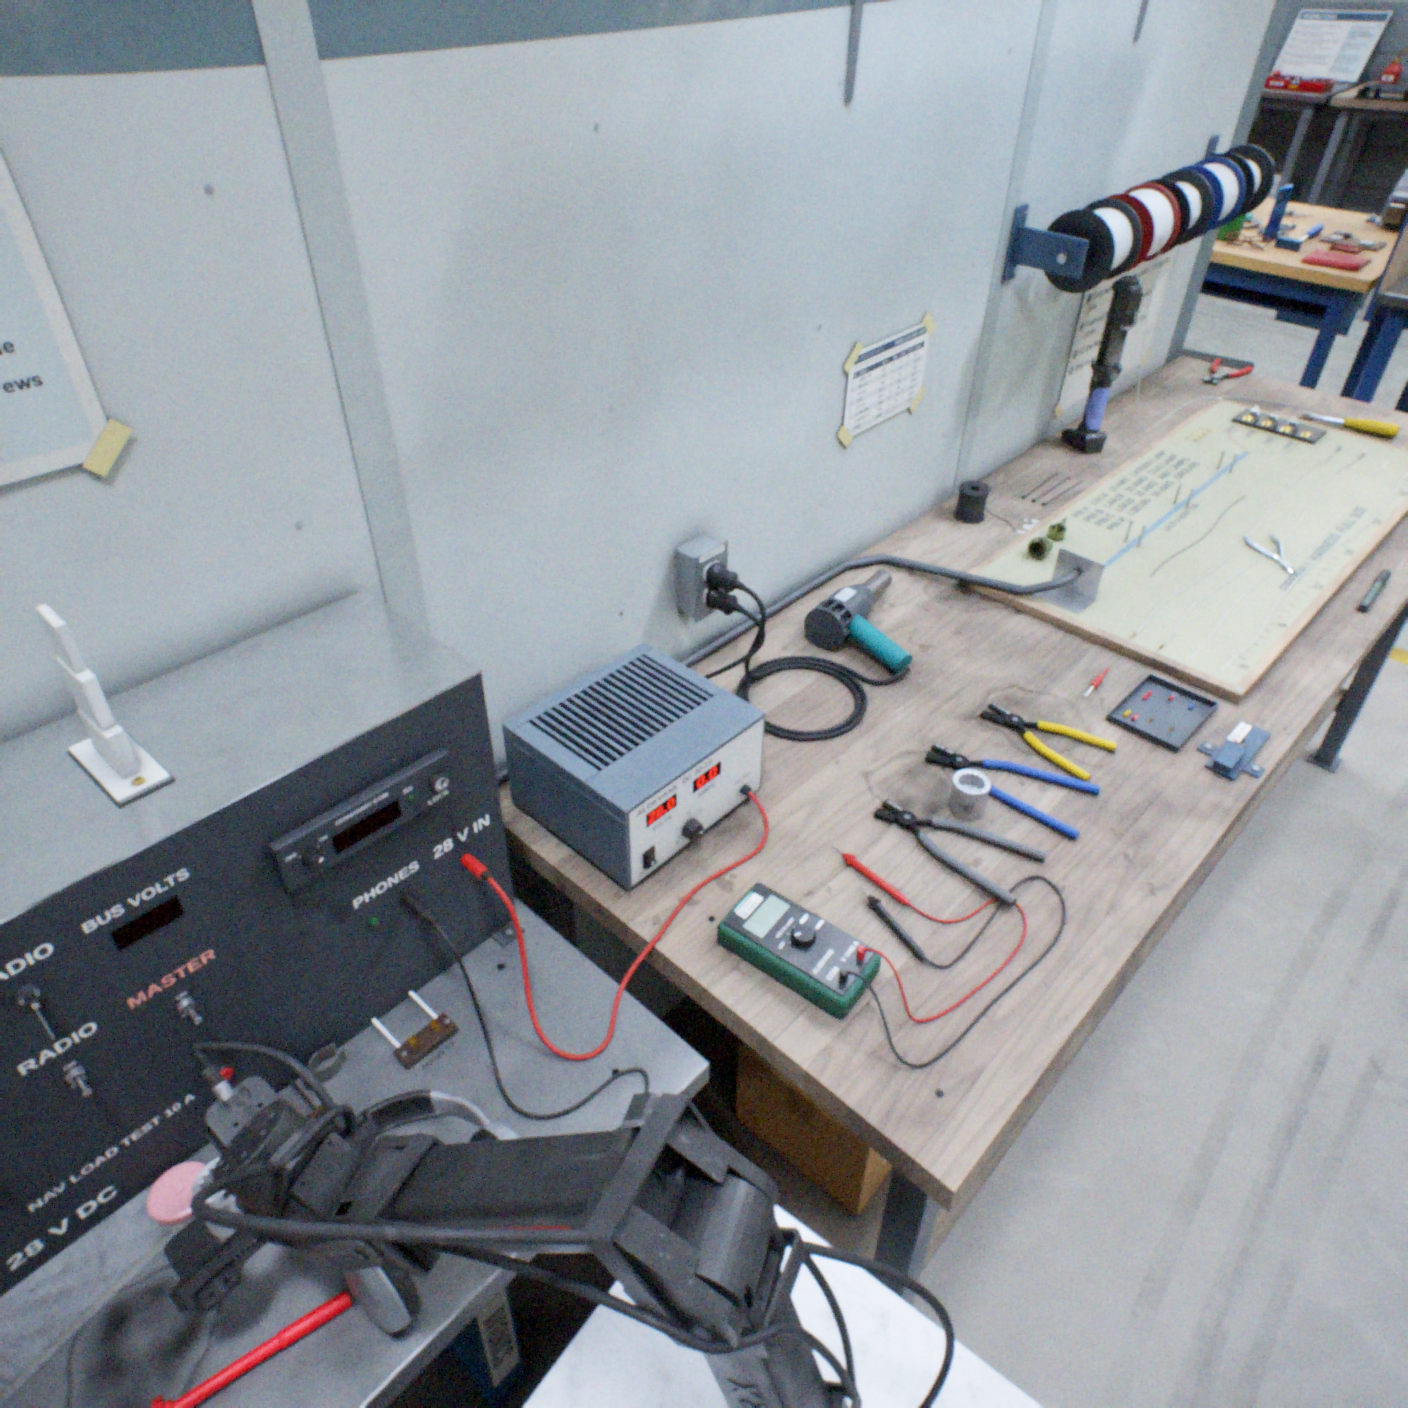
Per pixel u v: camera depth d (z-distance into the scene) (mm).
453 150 990
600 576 1392
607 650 1470
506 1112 1033
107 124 787
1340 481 2117
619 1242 584
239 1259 828
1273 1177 1937
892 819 1347
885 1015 1129
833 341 1562
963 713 1538
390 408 1053
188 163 834
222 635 1023
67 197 787
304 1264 923
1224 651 1648
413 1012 1119
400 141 950
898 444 1836
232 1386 856
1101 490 2070
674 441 1389
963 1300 1755
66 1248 935
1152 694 1584
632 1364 915
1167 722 1532
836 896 1255
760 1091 1651
